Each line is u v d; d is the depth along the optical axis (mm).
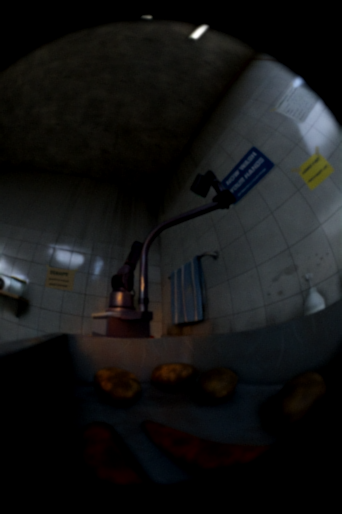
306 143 162
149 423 76
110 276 1045
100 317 483
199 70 398
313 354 53
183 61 344
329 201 143
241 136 493
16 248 821
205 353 247
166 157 1230
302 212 258
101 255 1091
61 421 58
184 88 592
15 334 581
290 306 268
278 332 126
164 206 1401
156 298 1103
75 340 233
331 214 143
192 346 292
